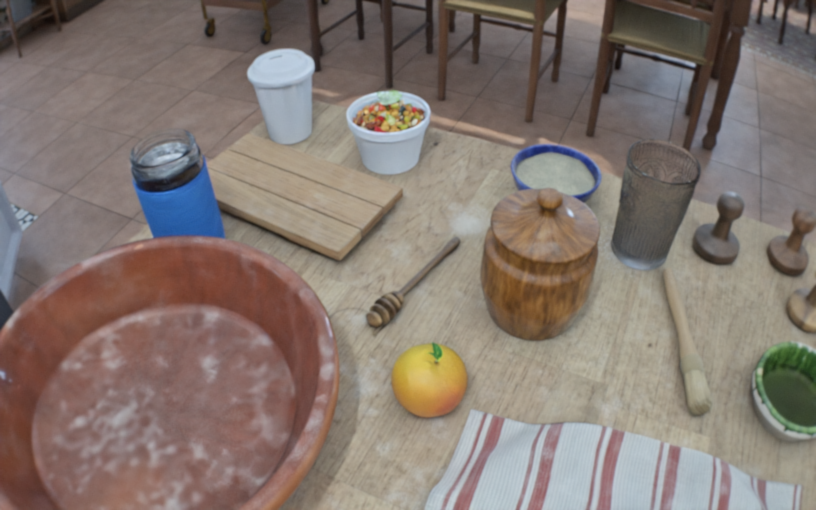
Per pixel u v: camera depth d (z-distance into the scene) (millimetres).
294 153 792
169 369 578
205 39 3124
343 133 875
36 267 1926
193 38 3149
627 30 2048
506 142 2322
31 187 2261
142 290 618
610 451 491
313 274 681
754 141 2342
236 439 524
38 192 2232
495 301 581
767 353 532
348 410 559
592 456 489
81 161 2362
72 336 586
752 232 710
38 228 2072
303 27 3148
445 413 533
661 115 2465
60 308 576
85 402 550
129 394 557
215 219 658
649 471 478
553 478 476
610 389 563
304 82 800
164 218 614
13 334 533
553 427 521
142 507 476
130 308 619
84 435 524
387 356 601
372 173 806
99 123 2571
